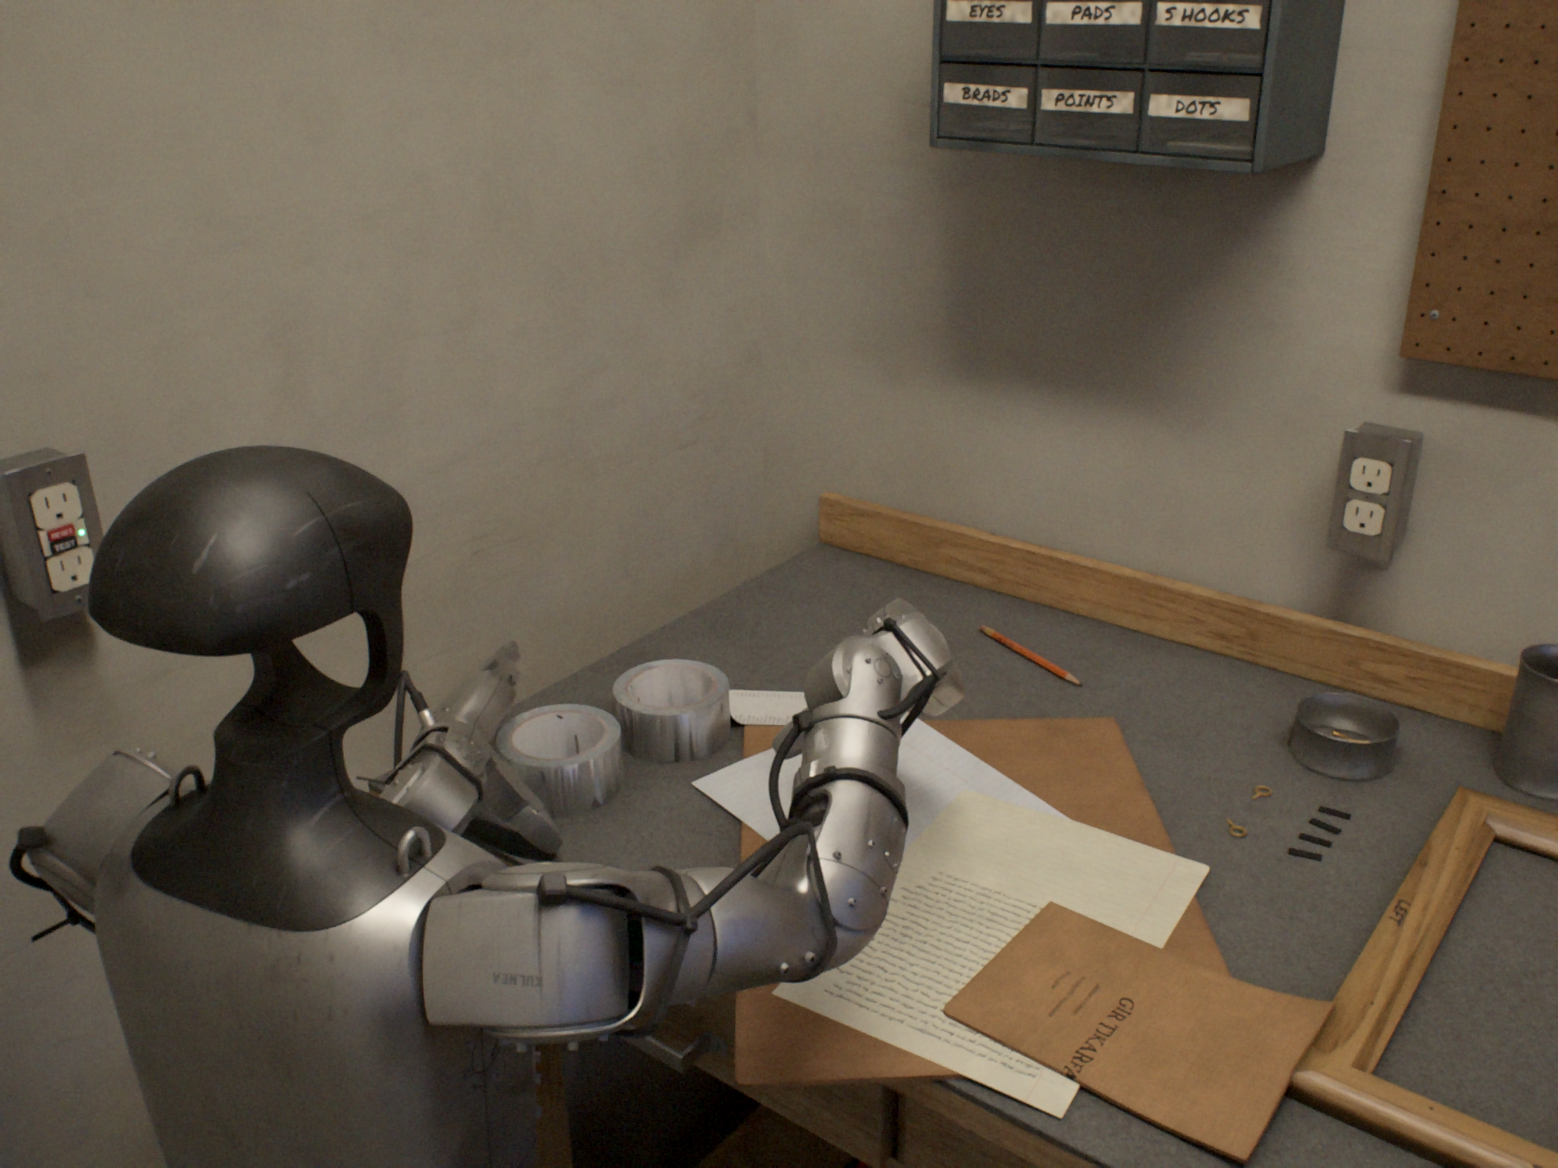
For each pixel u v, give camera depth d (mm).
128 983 687
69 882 728
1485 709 1251
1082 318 1402
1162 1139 829
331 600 608
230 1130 702
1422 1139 809
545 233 1356
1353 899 1036
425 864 667
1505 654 1258
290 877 640
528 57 1286
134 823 709
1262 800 1158
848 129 1496
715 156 1524
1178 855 1089
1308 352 1275
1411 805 1149
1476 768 1199
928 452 1574
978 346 1488
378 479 659
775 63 1524
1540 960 971
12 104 943
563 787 1136
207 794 668
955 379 1519
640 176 1440
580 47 1333
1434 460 1239
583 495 1489
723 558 1715
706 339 1588
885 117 1463
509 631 1450
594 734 1207
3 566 1015
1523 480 1199
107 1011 1175
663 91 1436
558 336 1403
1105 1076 866
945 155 1435
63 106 970
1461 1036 904
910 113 1443
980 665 1383
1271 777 1190
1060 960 966
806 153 1539
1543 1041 899
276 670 700
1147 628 1438
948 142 1255
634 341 1494
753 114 1557
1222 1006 919
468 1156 704
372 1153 664
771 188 1584
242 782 650
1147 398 1388
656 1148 1921
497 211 1302
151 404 1076
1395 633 1314
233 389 1129
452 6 1206
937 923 1008
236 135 1078
